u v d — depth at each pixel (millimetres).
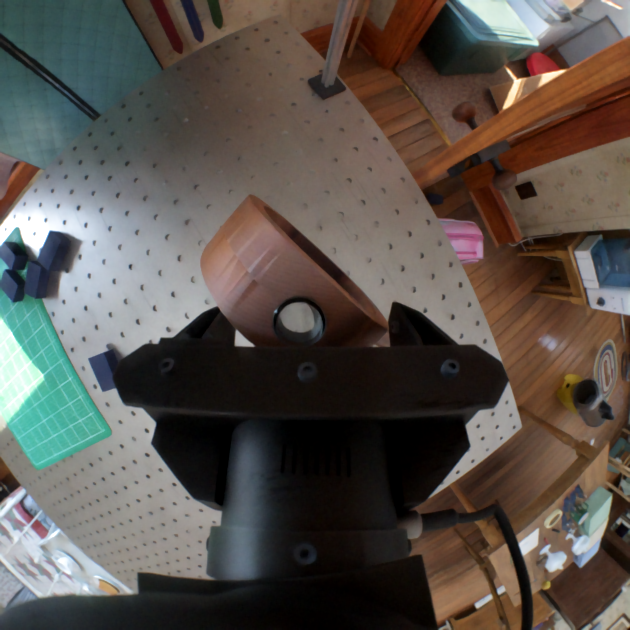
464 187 1376
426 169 585
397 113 1295
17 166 632
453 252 591
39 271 482
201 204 538
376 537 59
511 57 1044
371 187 559
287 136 532
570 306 1539
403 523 81
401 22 867
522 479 1716
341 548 55
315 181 550
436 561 1772
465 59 1069
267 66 502
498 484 1688
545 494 961
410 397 69
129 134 498
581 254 945
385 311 596
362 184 557
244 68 499
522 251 1452
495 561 869
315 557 51
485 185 1232
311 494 66
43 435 568
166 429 94
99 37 403
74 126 643
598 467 864
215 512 634
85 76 500
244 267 129
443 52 1103
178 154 518
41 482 589
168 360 74
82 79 501
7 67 252
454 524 81
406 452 89
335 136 539
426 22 856
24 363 538
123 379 72
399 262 584
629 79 118
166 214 534
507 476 1686
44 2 174
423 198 570
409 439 92
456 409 66
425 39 1141
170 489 616
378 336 151
